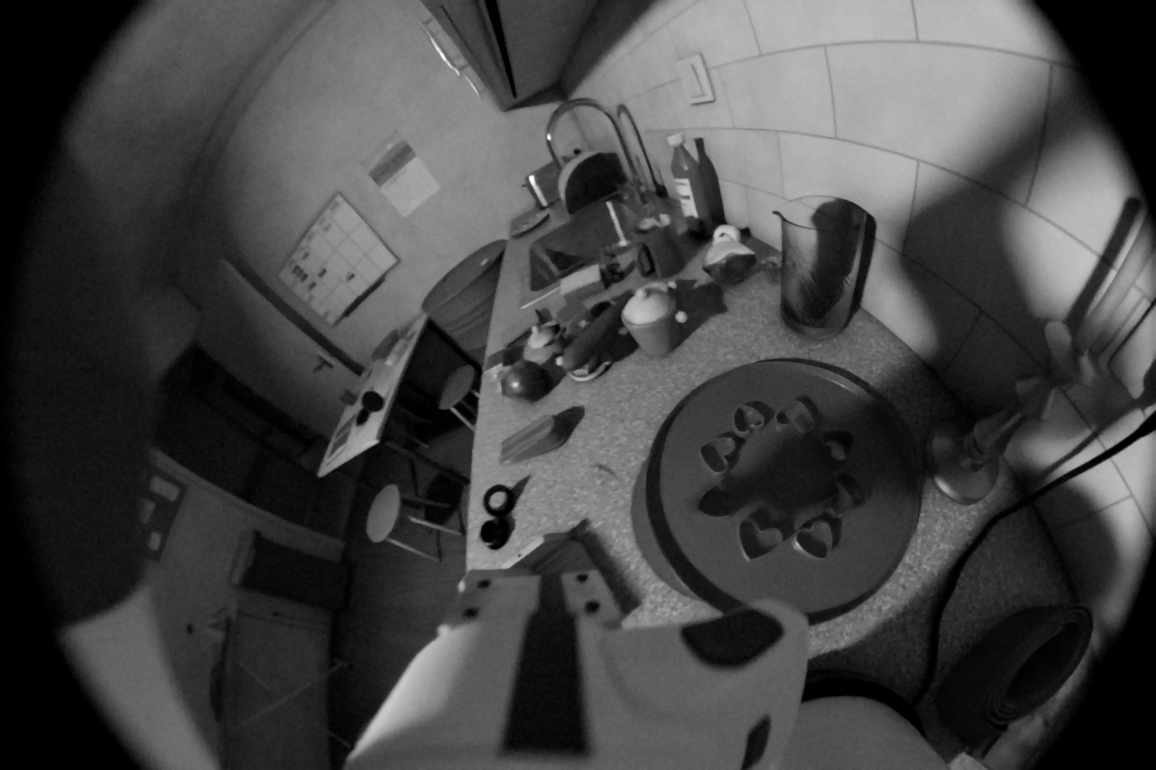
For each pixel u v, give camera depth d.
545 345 0.454
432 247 1.517
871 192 0.173
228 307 1.125
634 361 0.395
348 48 0.587
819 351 0.270
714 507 0.235
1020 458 0.078
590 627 0.062
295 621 1.127
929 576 0.105
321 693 0.915
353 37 0.554
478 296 1.206
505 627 0.057
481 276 1.172
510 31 0.319
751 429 0.256
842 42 0.087
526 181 1.210
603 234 1.020
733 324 0.352
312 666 1.011
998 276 0.079
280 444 3.961
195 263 0.933
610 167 1.144
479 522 0.345
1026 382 0.057
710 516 0.221
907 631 0.092
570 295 0.554
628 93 0.525
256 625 0.846
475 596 0.105
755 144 0.295
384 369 1.528
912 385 0.191
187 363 1.972
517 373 0.409
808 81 0.151
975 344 0.120
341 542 1.852
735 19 0.154
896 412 0.188
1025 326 0.065
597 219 0.977
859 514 0.166
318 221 1.179
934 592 0.095
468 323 1.277
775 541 0.192
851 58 0.093
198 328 1.079
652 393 0.348
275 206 1.010
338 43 0.543
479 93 0.725
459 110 1.015
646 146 0.650
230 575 0.871
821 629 0.134
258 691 0.547
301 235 1.201
